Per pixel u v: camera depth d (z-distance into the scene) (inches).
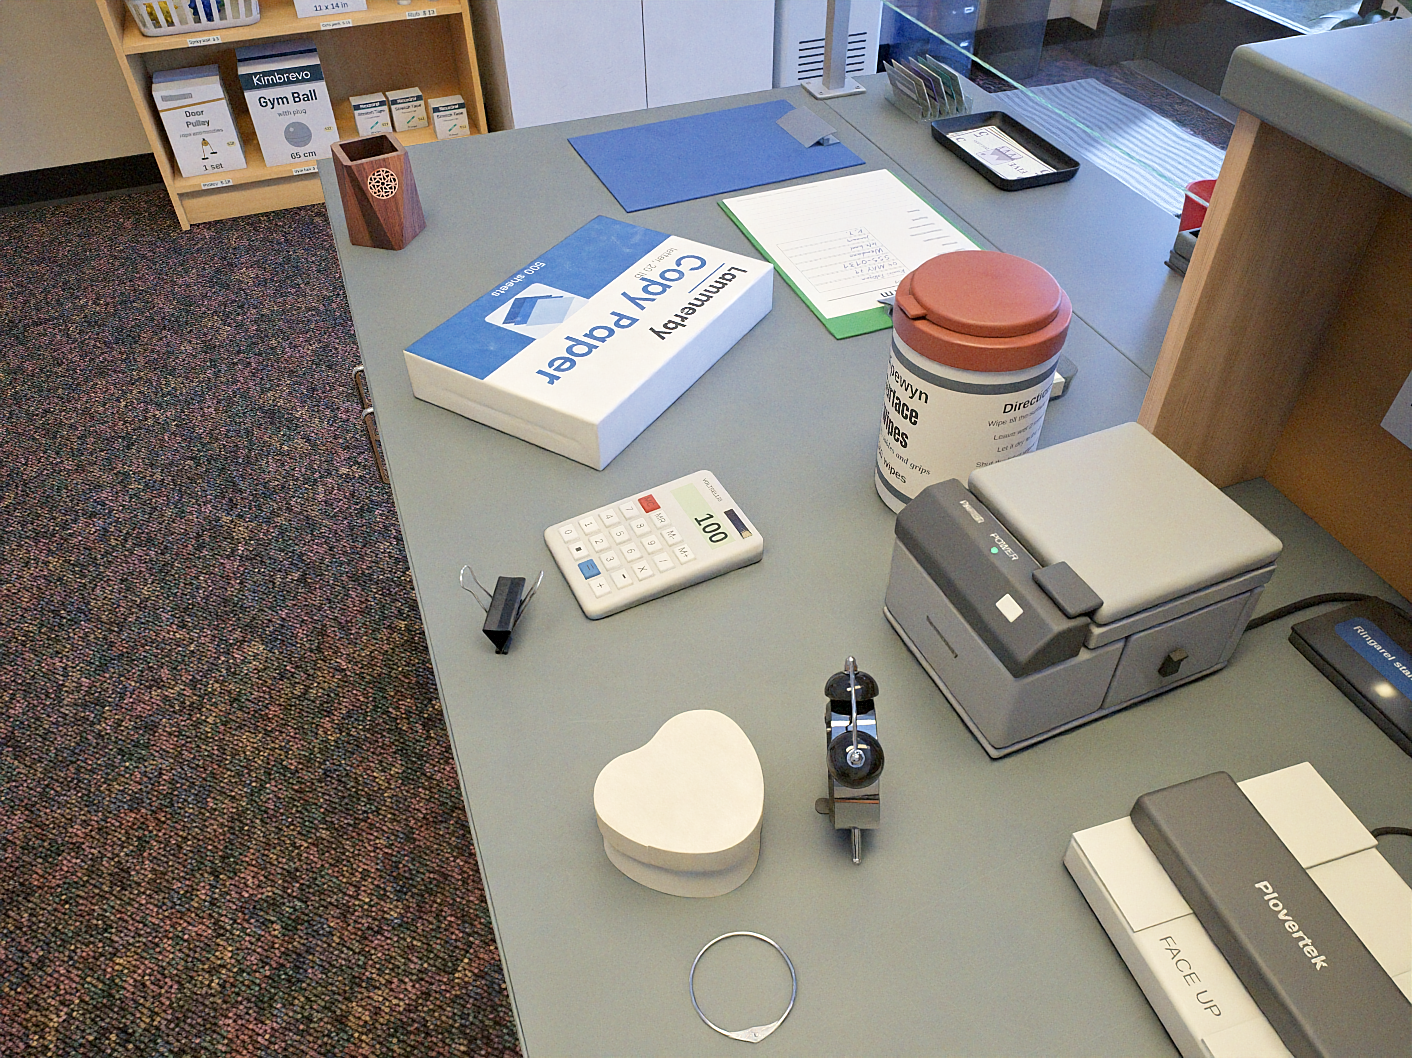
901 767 26.34
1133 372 38.62
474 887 55.68
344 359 92.25
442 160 52.91
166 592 71.85
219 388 89.32
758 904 23.74
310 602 70.96
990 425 29.52
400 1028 50.42
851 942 23.07
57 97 108.97
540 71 107.04
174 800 59.84
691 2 107.82
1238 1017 20.63
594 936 23.25
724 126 55.19
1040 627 23.68
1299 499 33.01
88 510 78.14
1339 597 30.07
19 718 64.23
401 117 115.79
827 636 29.53
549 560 31.90
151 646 68.31
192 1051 49.79
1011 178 49.97
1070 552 24.97
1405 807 25.30
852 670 23.00
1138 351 39.61
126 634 69.10
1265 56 23.64
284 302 99.41
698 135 54.40
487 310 38.55
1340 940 20.67
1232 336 29.13
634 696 28.09
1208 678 28.24
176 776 61.01
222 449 83.23
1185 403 30.34
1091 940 23.02
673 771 24.02
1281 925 20.91
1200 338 28.72
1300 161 25.74
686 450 35.68
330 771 61.11
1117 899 22.34
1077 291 42.83
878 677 28.43
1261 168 25.44
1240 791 23.17
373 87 118.57
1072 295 42.61
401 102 114.81
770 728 27.26
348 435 84.31
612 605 29.94
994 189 49.65
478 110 112.81
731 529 31.69
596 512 32.60
